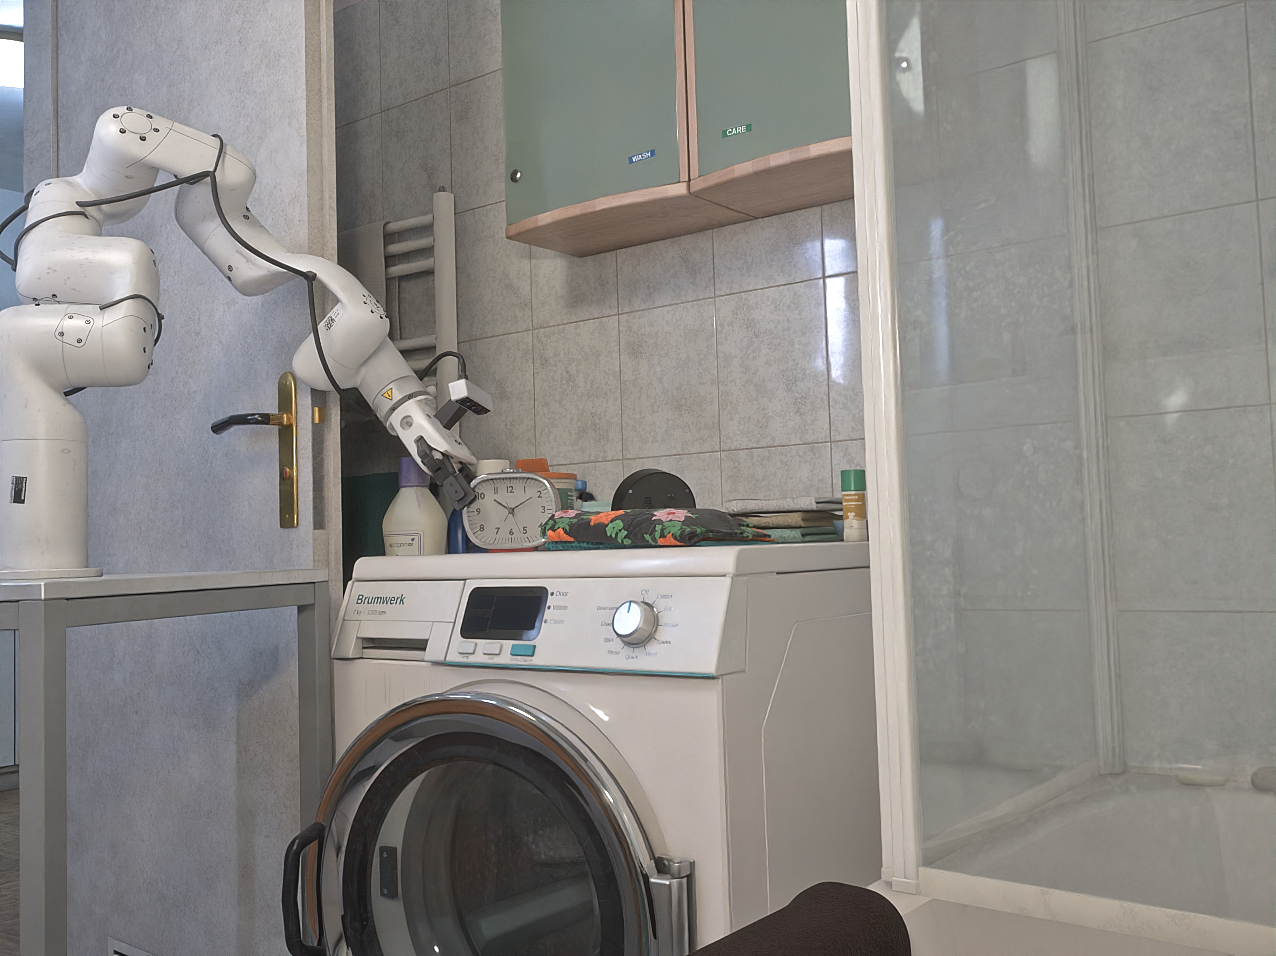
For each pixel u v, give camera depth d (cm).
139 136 152.0
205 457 193.4
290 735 175.8
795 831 130.4
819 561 138.1
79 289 144.2
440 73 239.6
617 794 124.1
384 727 138.3
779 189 177.4
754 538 149.6
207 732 191.0
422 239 229.7
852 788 140.8
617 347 210.6
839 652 140.3
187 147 155.0
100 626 216.0
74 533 138.7
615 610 131.0
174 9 203.6
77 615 115.0
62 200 148.8
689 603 125.5
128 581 121.3
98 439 218.3
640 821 124.9
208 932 189.4
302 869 150.1
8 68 386.2
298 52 178.6
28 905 110.0
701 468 199.2
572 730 133.3
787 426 189.5
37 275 143.0
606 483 211.2
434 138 240.2
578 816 127.2
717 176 173.8
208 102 195.4
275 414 175.7
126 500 210.7
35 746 110.5
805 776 132.7
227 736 187.1
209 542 192.0
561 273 218.9
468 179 234.1
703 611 124.1
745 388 194.4
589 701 131.1
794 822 130.3
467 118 234.7
